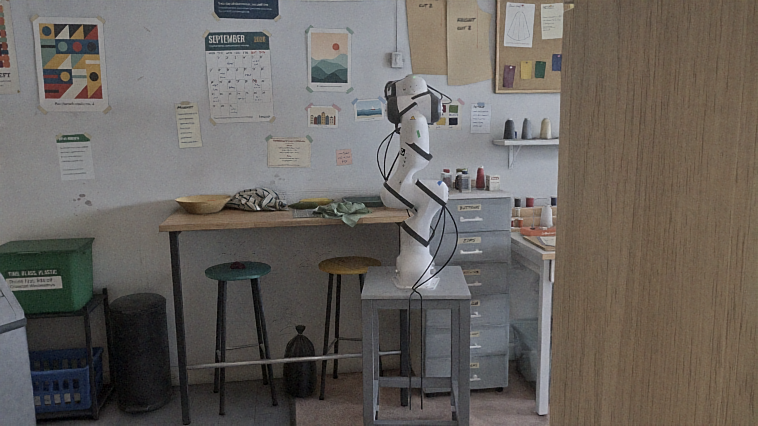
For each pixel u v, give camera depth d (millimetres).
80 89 2799
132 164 2886
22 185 2828
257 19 2868
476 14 3013
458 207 2740
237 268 2789
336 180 3044
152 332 2770
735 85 259
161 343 2817
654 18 313
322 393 2885
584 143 391
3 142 2786
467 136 3110
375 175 3070
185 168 2925
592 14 375
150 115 2864
